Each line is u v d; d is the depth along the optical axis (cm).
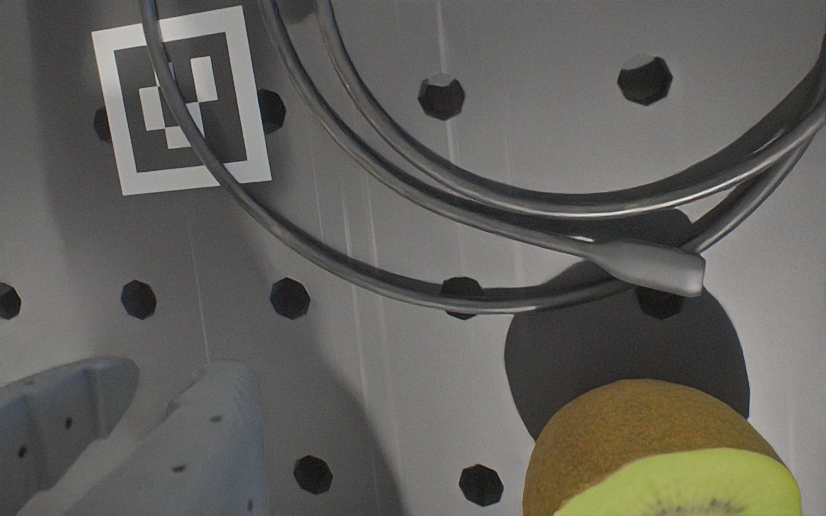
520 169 17.7
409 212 18.6
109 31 20.1
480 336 18.6
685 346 17.3
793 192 16.2
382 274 19.1
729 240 16.7
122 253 21.1
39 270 22.0
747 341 17.0
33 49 20.9
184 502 6.7
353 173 18.9
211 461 7.3
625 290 17.2
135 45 20.0
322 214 19.3
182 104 19.5
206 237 20.3
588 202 17.4
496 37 17.4
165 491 6.8
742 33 16.0
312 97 18.4
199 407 8.6
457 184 17.8
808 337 16.6
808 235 16.3
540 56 17.2
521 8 17.2
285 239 19.2
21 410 9.2
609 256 16.5
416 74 18.1
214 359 20.8
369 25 18.2
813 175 16.1
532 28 17.2
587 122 17.2
